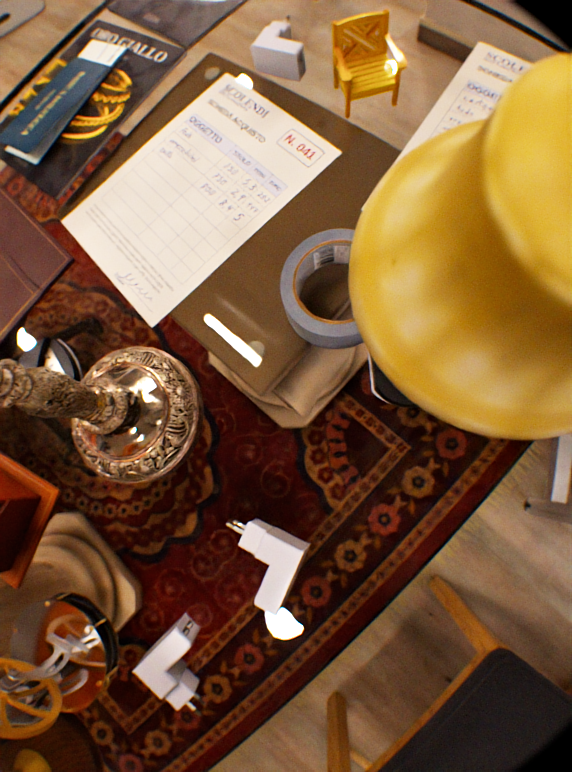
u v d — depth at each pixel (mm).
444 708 582
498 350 74
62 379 304
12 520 428
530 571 971
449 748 550
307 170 463
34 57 1730
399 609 1029
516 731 532
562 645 917
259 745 1042
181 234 487
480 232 59
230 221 475
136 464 410
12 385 260
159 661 367
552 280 50
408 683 991
